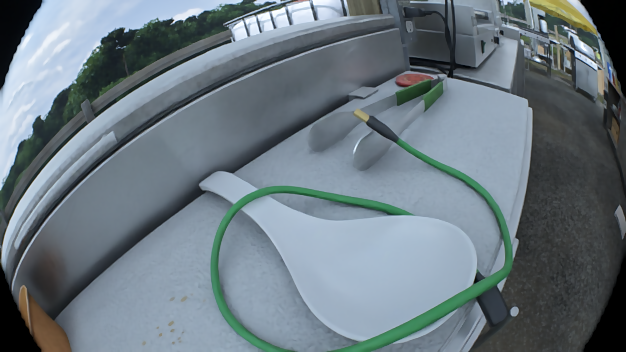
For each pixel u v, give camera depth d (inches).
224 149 10.52
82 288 6.52
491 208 5.94
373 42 14.59
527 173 7.35
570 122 59.64
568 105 70.80
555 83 96.15
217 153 10.35
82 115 67.99
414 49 24.03
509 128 8.72
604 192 28.01
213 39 101.15
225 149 10.56
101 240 7.30
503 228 5.05
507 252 4.23
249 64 10.03
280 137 12.34
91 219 6.82
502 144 8.00
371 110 11.05
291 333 4.74
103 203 7.17
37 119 1352.70
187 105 8.77
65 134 63.07
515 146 7.68
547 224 35.56
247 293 5.80
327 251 6.23
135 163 7.89
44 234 4.83
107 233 7.49
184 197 9.84
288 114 12.21
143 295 6.00
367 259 5.67
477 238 5.38
